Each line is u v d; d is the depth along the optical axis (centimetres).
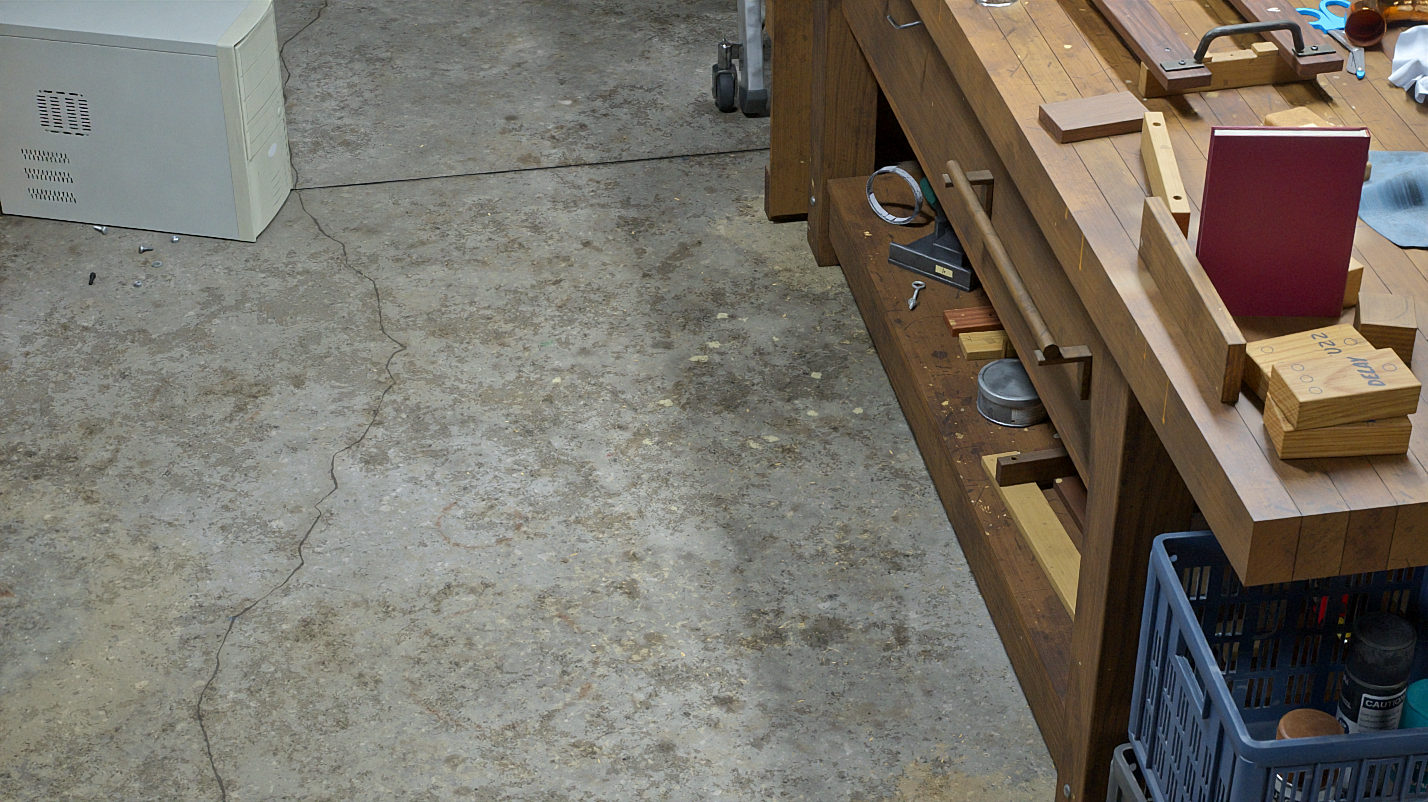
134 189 416.3
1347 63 278.6
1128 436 262.3
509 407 378.6
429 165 439.4
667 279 408.7
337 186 434.0
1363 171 227.6
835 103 395.3
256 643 333.3
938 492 361.4
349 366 387.5
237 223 415.8
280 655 331.3
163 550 349.6
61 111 410.6
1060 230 256.3
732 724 320.6
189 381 383.9
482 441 371.3
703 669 329.3
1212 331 225.3
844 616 338.4
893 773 313.2
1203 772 251.2
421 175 436.4
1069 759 294.5
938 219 384.3
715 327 397.0
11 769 313.2
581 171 437.8
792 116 411.4
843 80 393.2
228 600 340.6
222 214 415.4
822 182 402.9
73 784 311.0
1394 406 216.0
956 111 325.2
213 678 327.5
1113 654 279.2
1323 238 231.6
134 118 408.4
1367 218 251.1
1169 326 235.0
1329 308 235.9
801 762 314.8
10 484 362.1
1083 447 285.1
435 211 426.3
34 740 317.6
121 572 345.5
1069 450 290.7
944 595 342.1
